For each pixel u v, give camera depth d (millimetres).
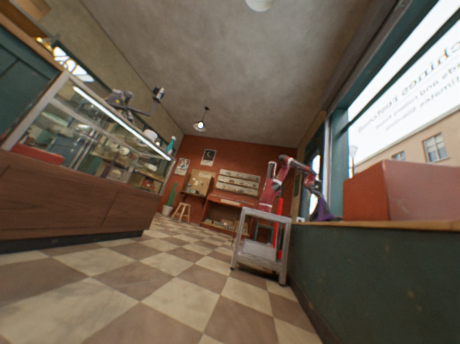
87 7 2148
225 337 536
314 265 858
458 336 263
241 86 2765
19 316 421
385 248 434
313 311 759
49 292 529
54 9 1871
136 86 3142
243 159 4478
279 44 1986
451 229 291
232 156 4580
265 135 4072
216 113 3703
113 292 613
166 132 4316
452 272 286
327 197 1840
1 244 657
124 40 2485
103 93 4117
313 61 2076
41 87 671
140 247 1193
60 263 712
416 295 337
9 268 593
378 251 456
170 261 1075
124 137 5718
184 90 3230
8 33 563
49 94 690
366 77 1715
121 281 698
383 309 407
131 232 1359
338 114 2166
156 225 2283
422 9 1164
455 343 265
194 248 1575
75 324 440
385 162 523
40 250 777
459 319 266
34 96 656
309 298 845
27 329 393
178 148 5048
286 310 828
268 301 875
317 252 851
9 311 427
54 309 469
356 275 526
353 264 551
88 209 935
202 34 2105
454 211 432
